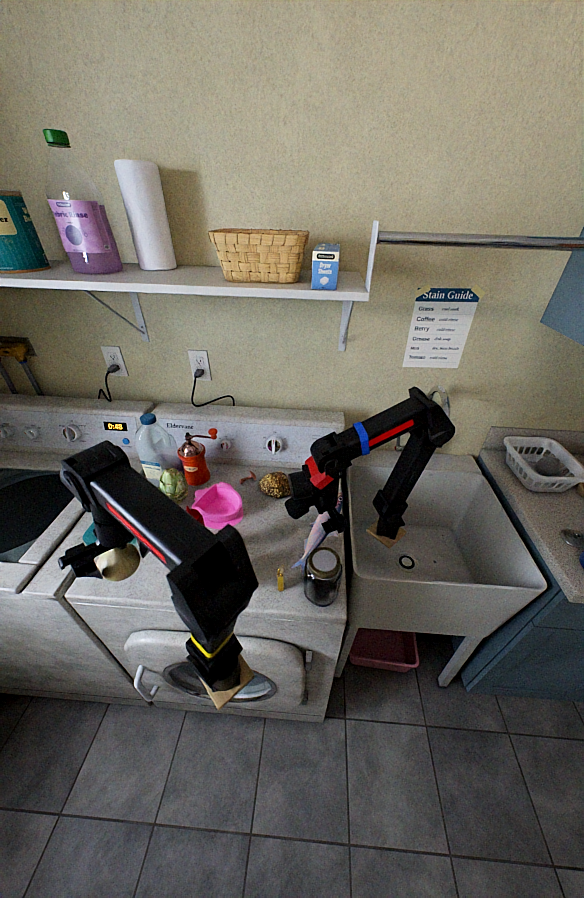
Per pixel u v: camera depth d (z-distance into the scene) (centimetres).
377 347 108.6
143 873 100.0
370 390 118.4
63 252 97.3
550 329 101.5
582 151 76.8
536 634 97.7
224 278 80.9
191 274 84.3
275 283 77.3
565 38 66.9
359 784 116.6
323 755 122.6
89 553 52.8
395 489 79.6
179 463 106.9
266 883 99.1
